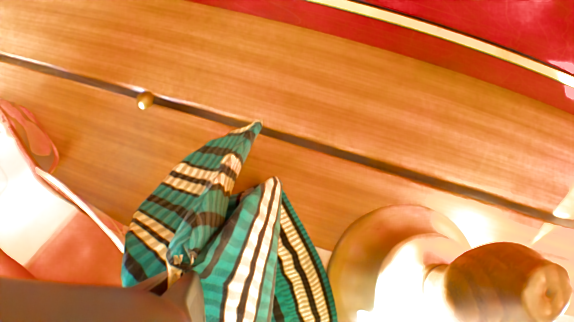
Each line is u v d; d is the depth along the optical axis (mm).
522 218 235
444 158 245
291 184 246
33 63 276
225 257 150
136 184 250
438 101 253
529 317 77
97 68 268
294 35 266
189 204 219
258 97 258
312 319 224
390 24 230
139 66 267
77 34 275
